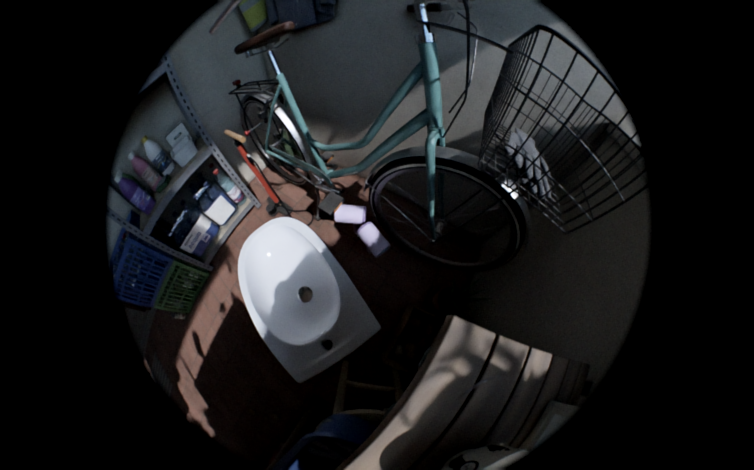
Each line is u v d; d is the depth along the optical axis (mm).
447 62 362
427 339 666
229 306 666
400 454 55
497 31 187
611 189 149
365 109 693
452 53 327
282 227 552
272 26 364
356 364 630
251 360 546
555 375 77
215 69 366
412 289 832
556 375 77
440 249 949
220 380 413
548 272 343
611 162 142
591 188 233
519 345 109
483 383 94
